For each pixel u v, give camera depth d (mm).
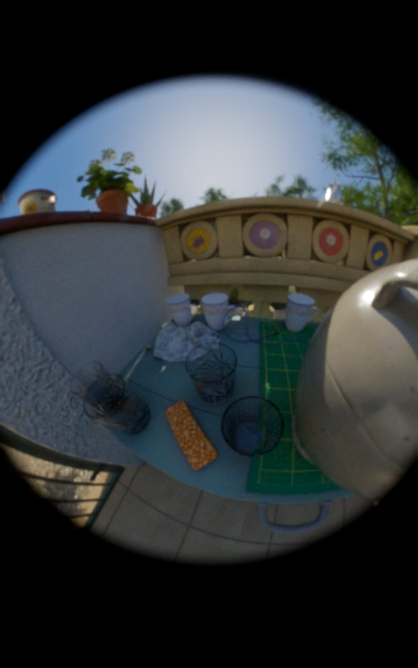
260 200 263
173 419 169
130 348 388
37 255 92
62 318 171
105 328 292
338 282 312
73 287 190
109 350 305
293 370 239
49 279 130
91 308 246
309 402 69
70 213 120
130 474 268
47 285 128
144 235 381
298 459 94
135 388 236
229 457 121
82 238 180
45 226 88
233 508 171
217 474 99
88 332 239
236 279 437
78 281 201
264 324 415
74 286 192
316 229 278
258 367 268
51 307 143
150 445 134
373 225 160
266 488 71
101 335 279
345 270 294
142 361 314
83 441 150
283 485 68
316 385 67
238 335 383
